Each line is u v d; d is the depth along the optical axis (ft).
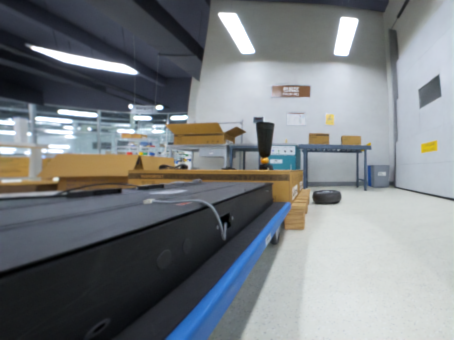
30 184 4.055
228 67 12.813
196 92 26.281
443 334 1.077
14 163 13.106
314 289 1.723
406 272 2.037
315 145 10.465
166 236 0.658
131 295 0.530
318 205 6.374
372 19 14.881
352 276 1.996
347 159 14.314
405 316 1.305
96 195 1.192
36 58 15.970
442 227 3.683
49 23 17.255
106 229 0.536
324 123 14.061
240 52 12.972
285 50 13.597
